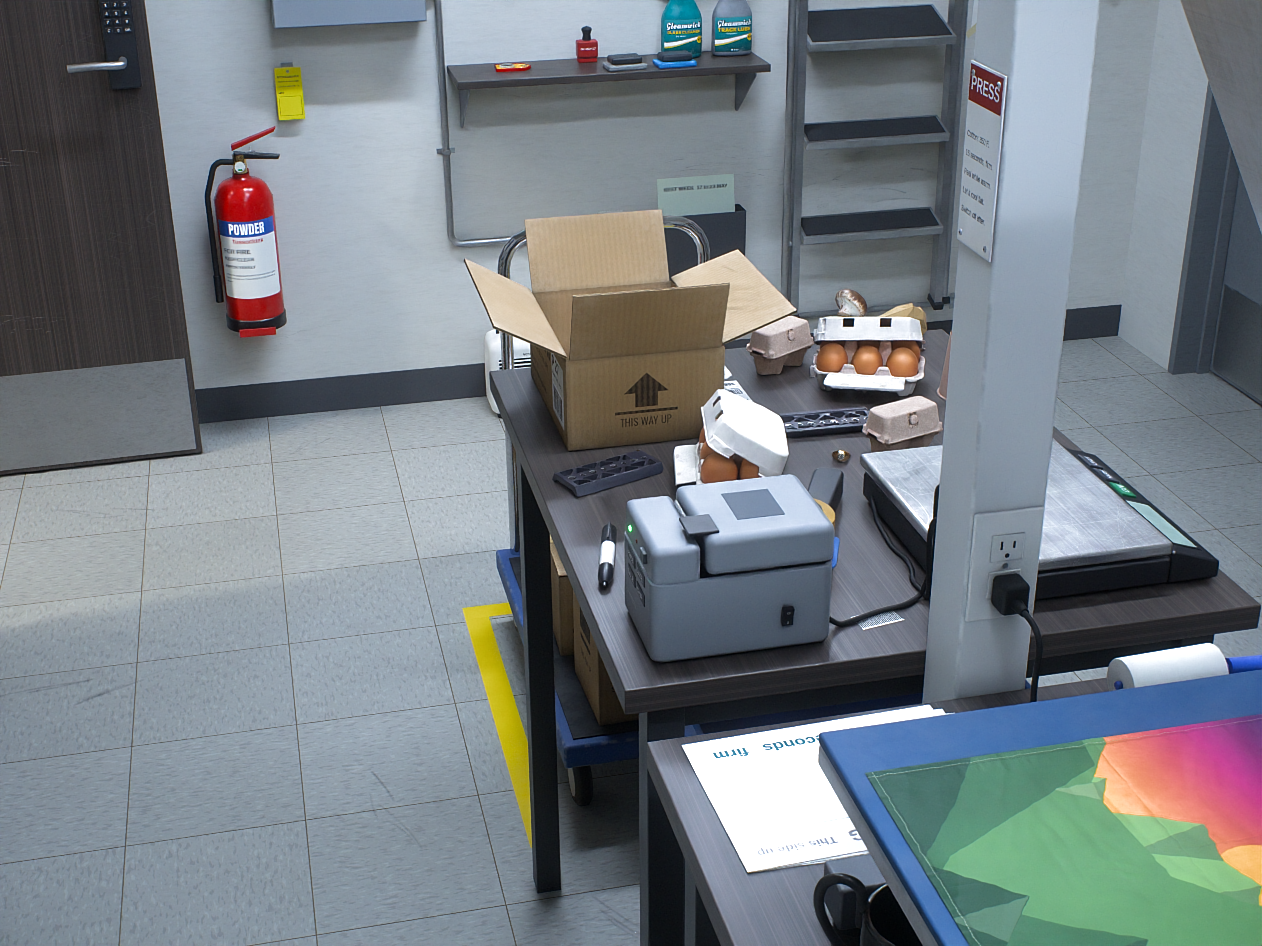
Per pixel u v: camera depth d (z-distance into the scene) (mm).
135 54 3837
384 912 2694
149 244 4048
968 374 1515
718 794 1479
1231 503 4006
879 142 4373
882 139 4369
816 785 1490
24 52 3795
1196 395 4612
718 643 1676
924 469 1951
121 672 3358
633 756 2859
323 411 4554
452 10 4191
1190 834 1146
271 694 3280
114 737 3150
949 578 1609
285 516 3984
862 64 4498
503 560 3426
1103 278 4946
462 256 4465
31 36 3785
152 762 3076
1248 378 4571
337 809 2942
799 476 2075
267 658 3402
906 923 1260
